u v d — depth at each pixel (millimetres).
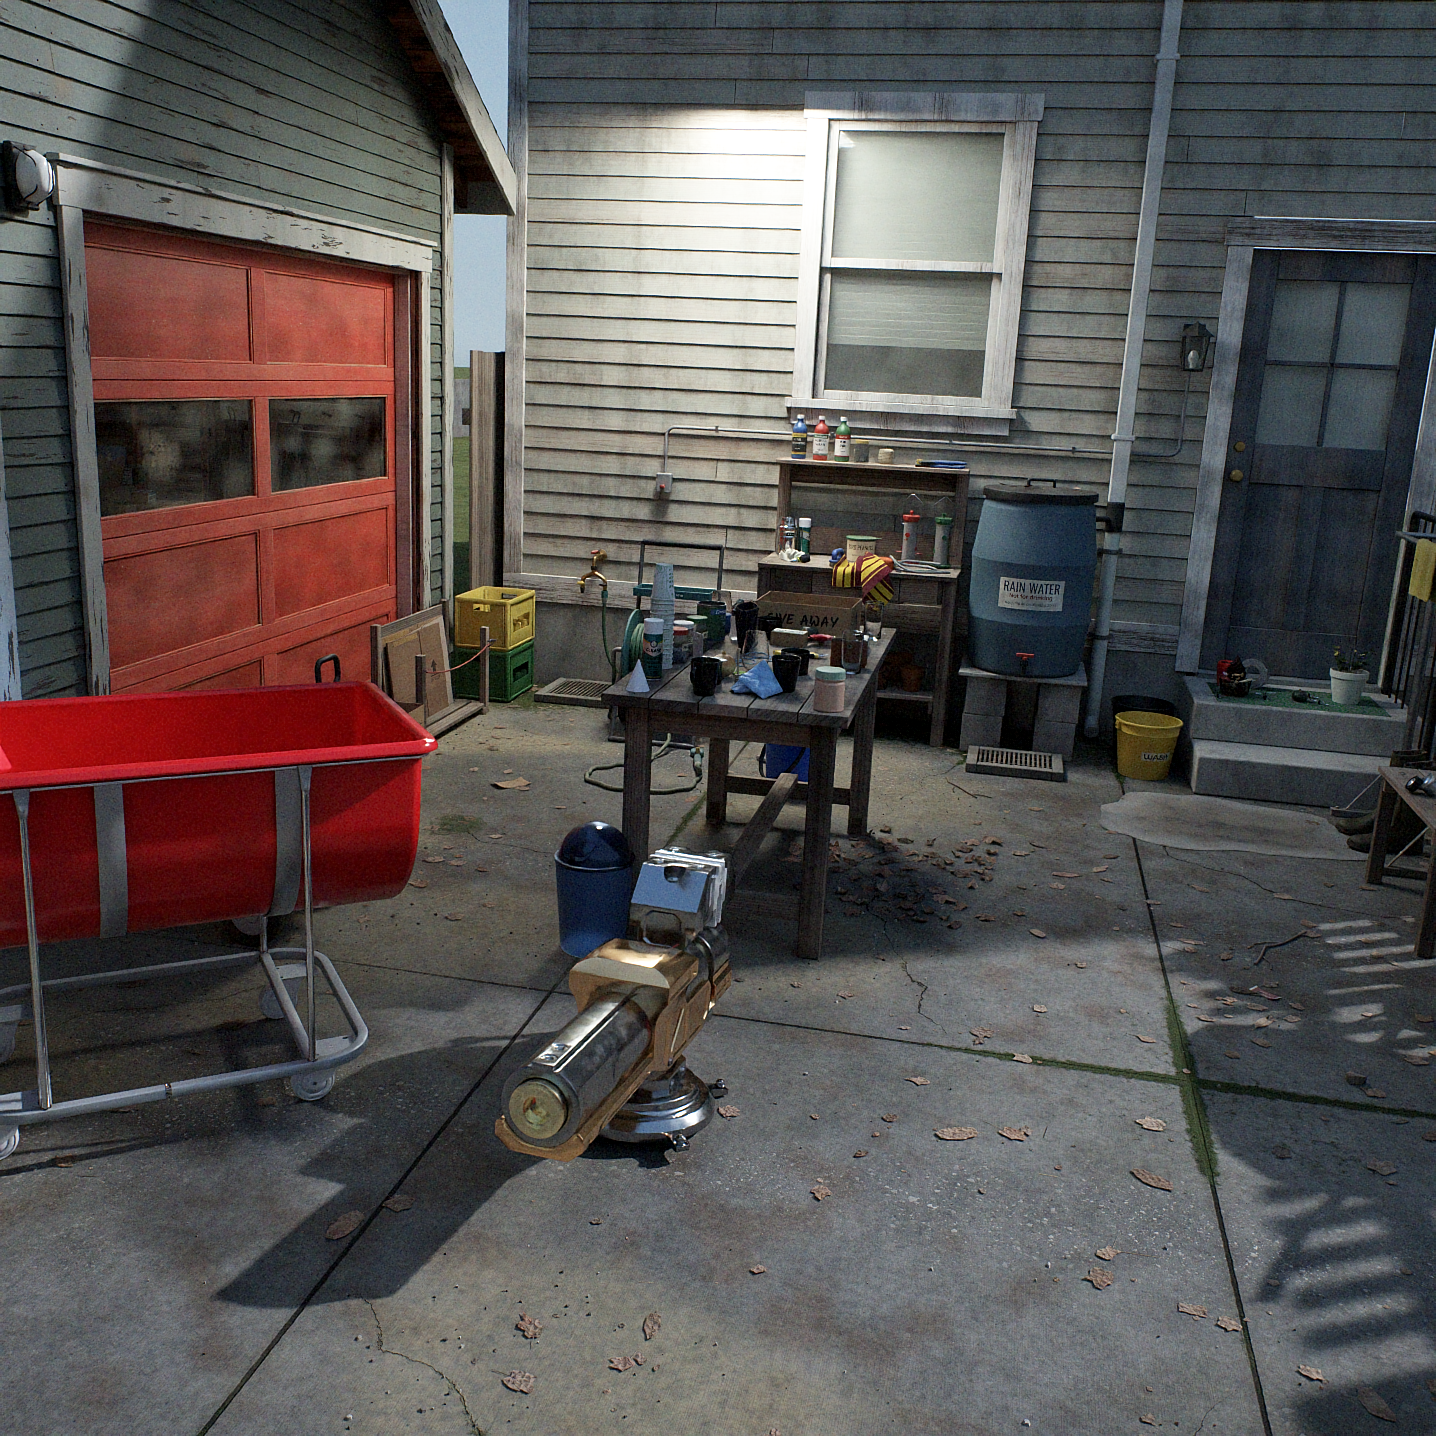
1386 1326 2701
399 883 3306
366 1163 3077
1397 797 5521
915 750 6710
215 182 4984
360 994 3883
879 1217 2971
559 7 6906
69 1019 3659
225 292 5324
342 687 3668
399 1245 2800
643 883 3389
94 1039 3561
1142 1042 3826
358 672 6731
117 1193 2925
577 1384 2443
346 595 6533
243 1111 3261
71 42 4183
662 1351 2535
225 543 5490
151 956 4057
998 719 6661
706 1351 2541
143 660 5032
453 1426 2334
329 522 6304
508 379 7366
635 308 7160
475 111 6541
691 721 4186
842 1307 2679
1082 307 6704
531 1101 2724
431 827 5274
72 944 4112
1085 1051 3758
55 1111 2951
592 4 6871
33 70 4050
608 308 7189
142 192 4538
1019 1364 2547
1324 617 6835
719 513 7312
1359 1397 2502
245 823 3028
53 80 4132
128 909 3009
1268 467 6720
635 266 7110
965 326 6958
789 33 6709
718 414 7200
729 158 6899
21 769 3352
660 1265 2777
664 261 7076
